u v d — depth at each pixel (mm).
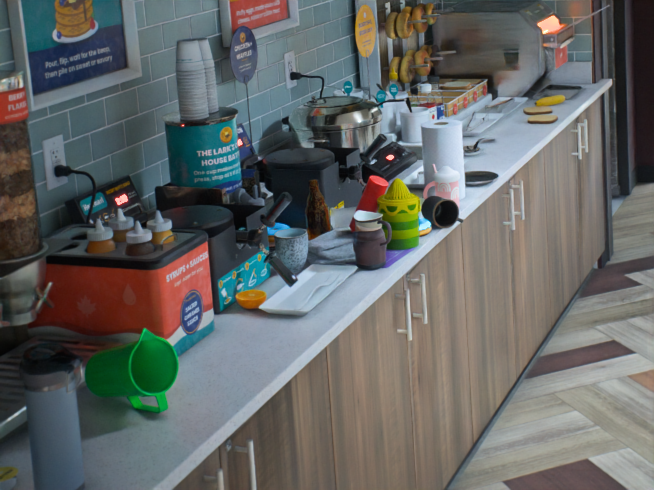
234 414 2371
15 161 2493
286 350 2664
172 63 3590
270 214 2948
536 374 4568
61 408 2055
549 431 4120
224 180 3263
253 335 2763
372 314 3073
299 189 3485
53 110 3086
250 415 2424
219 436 2313
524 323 4380
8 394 2478
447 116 4715
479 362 3895
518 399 4370
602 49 5579
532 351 4482
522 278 4350
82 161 3199
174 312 2643
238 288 2994
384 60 4880
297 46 4349
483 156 4276
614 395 4359
